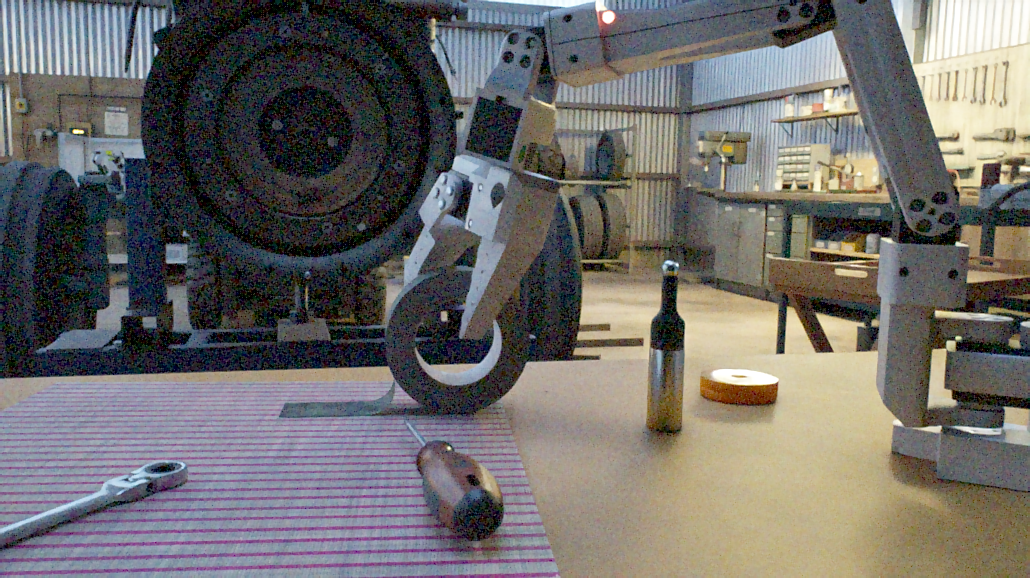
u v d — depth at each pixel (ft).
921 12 20.849
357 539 1.050
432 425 1.557
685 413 1.697
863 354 2.361
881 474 1.350
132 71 28.488
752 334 18.262
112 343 6.726
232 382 1.861
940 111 20.287
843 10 1.286
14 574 0.940
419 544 1.039
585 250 30.395
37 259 9.756
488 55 31.594
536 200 1.485
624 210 30.550
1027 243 15.407
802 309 6.798
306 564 0.978
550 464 1.367
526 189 1.464
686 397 1.829
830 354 2.351
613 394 1.843
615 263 31.685
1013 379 1.290
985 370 1.306
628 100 33.209
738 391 1.767
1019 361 1.284
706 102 32.350
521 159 1.484
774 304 23.245
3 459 1.323
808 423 1.641
